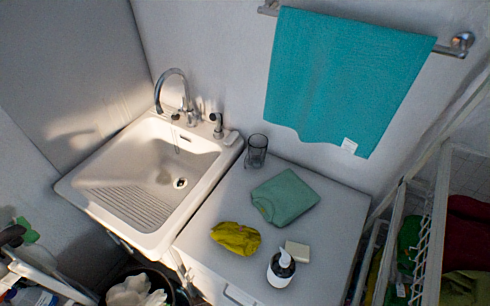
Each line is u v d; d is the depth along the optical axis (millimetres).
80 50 915
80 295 982
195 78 1108
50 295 920
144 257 1364
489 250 568
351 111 753
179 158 1407
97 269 1498
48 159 973
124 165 1261
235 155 1154
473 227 599
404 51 575
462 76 621
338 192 1040
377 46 599
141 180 1380
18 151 874
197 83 1123
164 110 1314
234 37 874
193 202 972
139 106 1268
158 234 890
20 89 804
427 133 754
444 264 563
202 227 948
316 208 994
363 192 1043
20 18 735
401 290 659
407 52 573
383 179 948
